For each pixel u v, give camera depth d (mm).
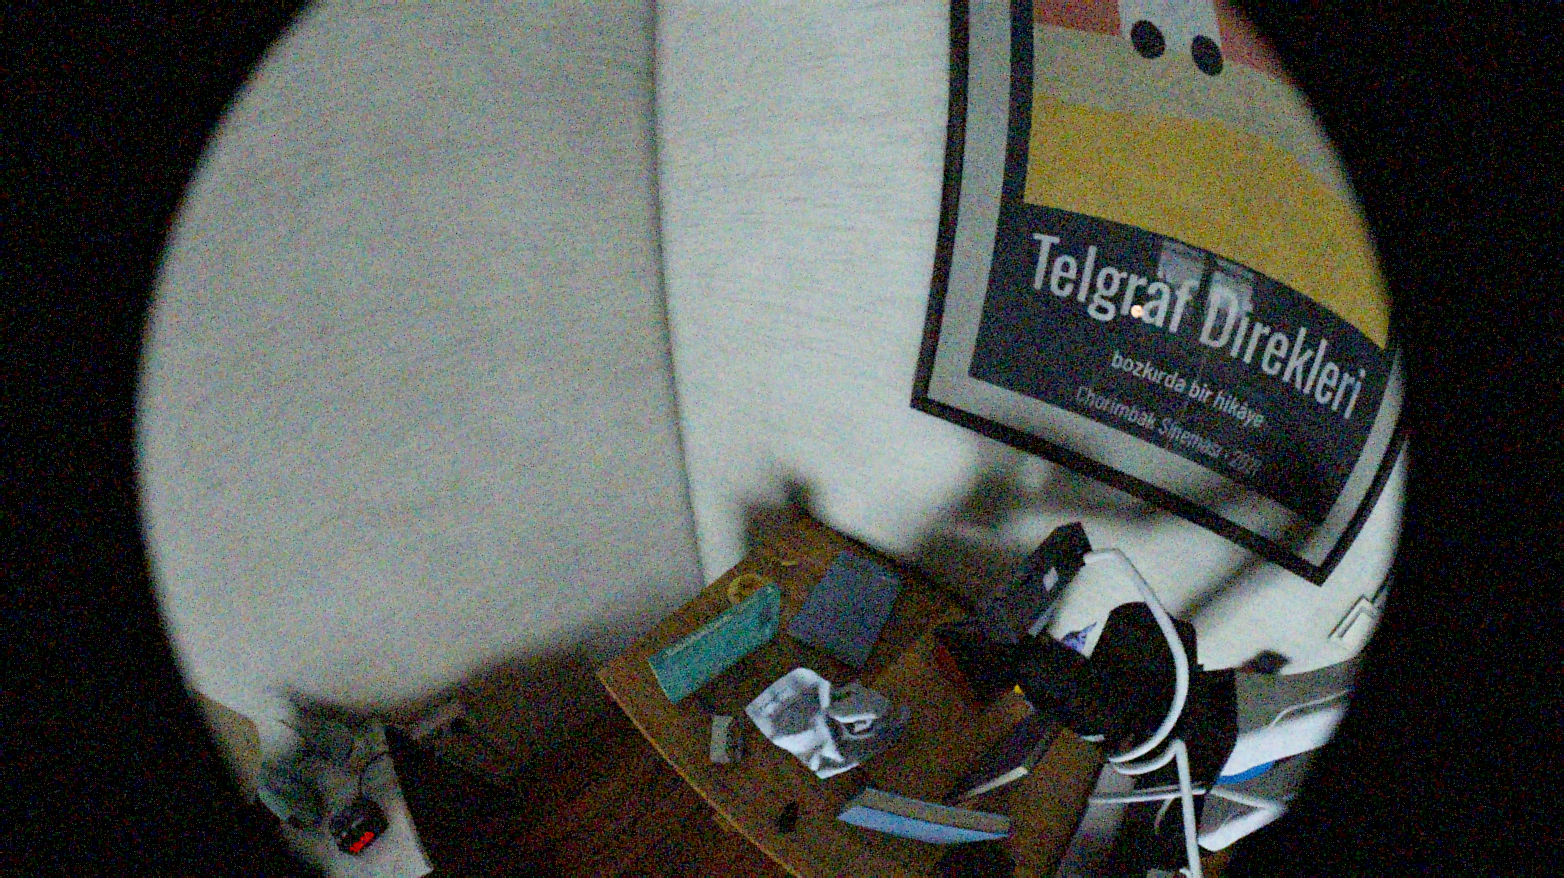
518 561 707
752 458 801
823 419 626
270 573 289
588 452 770
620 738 1023
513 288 533
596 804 816
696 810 844
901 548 621
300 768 258
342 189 266
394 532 480
